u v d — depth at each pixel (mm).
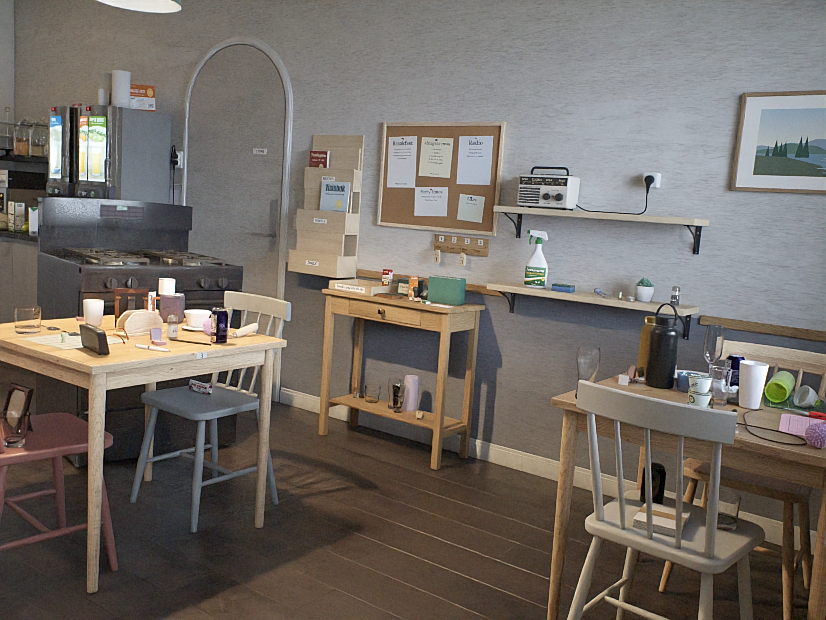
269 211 4909
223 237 5174
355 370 4494
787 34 3158
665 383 2593
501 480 3817
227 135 5088
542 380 3888
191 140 5297
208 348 2737
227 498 3357
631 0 3512
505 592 2704
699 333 3429
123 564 2719
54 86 6225
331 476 3707
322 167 4573
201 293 3793
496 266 3998
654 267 3526
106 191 5061
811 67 3116
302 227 4604
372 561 2864
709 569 1976
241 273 3913
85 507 3171
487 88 3964
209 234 5253
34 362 2627
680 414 1908
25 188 6106
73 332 2806
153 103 5415
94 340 2512
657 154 3486
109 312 3532
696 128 3383
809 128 3123
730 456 2113
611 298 3500
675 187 3450
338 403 4296
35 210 5495
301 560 2834
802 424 2242
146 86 5343
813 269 3155
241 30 4966
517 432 3989
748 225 3286
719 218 3351
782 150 3184
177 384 3784
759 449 2031
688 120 3400
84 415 3531
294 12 4694
